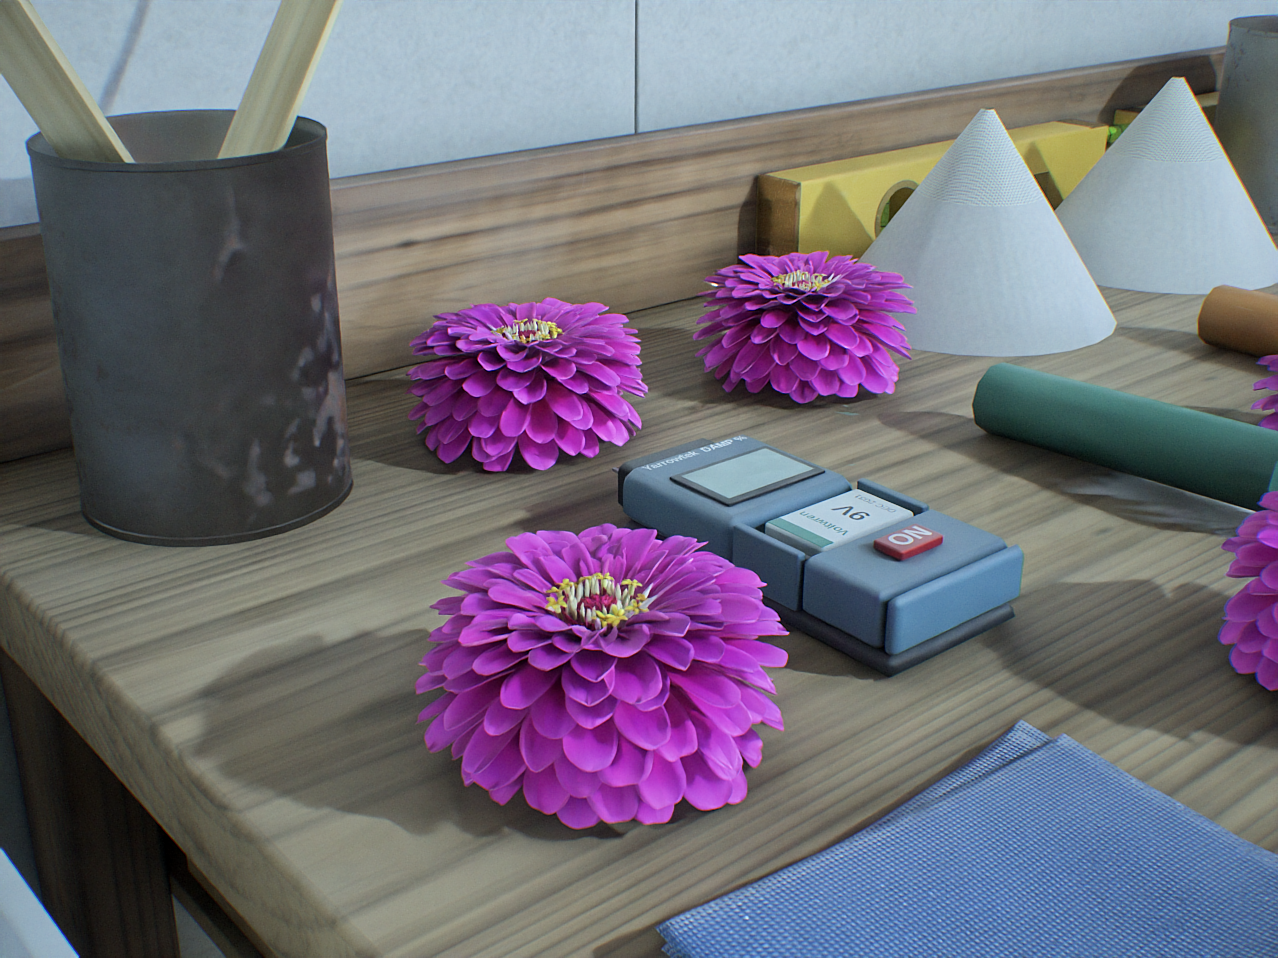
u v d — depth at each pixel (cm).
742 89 82.3
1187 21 107.5
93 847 61.7
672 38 78.1
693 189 79.2
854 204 82.9
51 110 48.3
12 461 60.5
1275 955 32.8
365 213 67.1
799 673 45.4
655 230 78.3
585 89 75.6
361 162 68.8
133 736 43.8
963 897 34.8
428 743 39.6
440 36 69.4
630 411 62.5
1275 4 114.2
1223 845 36.5
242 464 52.7
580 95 75.5
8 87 58.1
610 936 34.6
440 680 40.5
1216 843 36.6
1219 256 83.5
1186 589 50.5
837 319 64.5
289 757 41.2
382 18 67.3
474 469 59.8
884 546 46.4
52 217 50.2
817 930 33.6
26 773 64.1
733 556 48.9
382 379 69.6
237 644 46.9
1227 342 72.8
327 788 39.9
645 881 36.4
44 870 66.0
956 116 90.9
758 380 66.6
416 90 69.5
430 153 71.0
